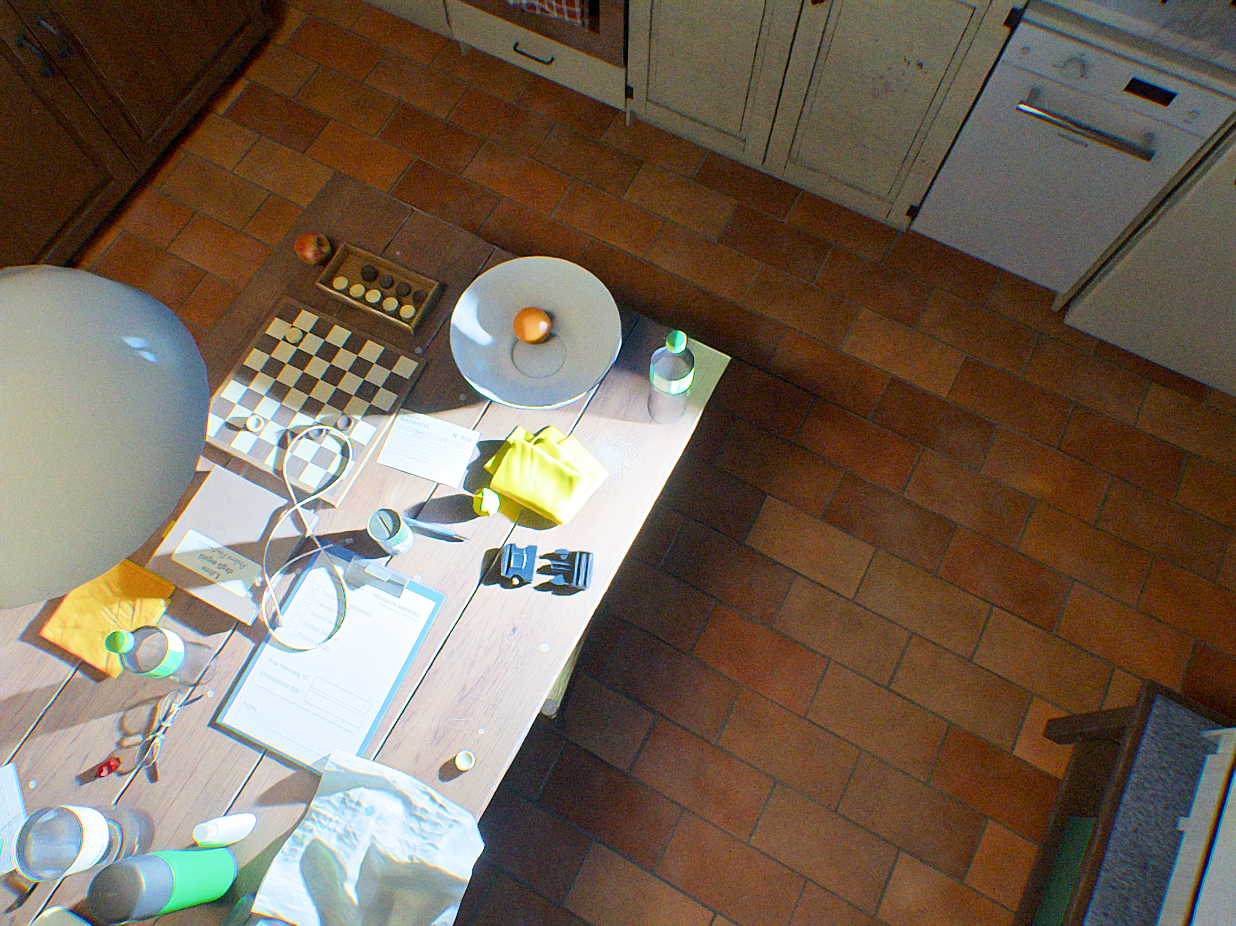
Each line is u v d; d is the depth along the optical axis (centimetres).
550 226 254.1
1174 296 210.1
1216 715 162.4
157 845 128.0
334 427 149.1
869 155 225.1
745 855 196.3
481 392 141.8
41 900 125.6
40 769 131.7
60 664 137.1
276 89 272.4
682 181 259.0
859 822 198.4
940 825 198.0
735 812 199.4
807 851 196.4
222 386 152.0
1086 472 226.6
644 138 264.5
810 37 203.0
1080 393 234.2
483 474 147.2
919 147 215.7
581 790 201.4
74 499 64.1
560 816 199.8
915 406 233.4
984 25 179.7
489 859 196.9
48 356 64.0
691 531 222.2
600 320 151.3
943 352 238.8
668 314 243.8
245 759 131.9
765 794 200.7
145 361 68.5
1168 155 184.2
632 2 220.4
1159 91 173.0
